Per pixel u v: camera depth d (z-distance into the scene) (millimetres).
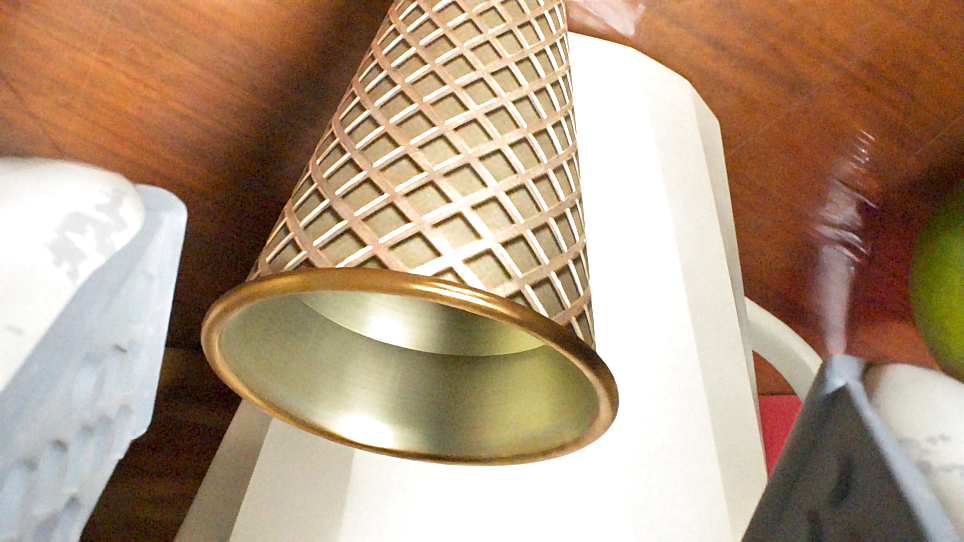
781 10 230
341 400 148
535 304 118
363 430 148
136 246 60
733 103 256
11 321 50
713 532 187
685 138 239
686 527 184
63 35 272
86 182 62
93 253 57
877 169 267
